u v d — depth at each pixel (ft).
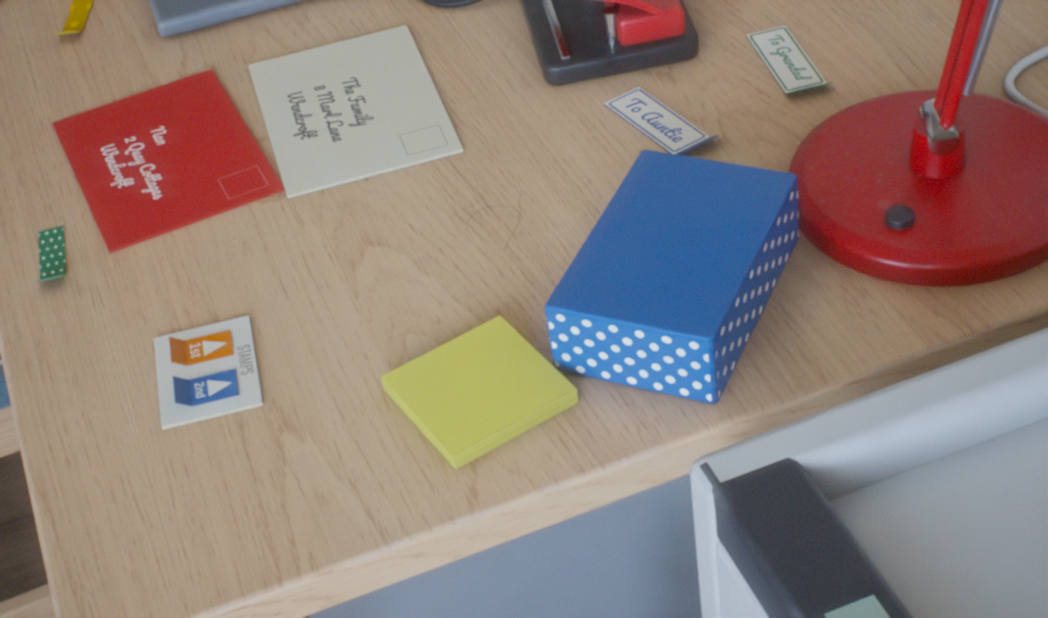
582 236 3.272
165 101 3.791
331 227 3.385
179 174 3.571
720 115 3.520
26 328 3.256
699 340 2.798
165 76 3.886
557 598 3.531
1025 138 3.240
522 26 3.871
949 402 2.469
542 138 3.531
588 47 3.674
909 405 2.470
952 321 2.974
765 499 2.366
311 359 3.094
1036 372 2.496
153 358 3.146
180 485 2.889
